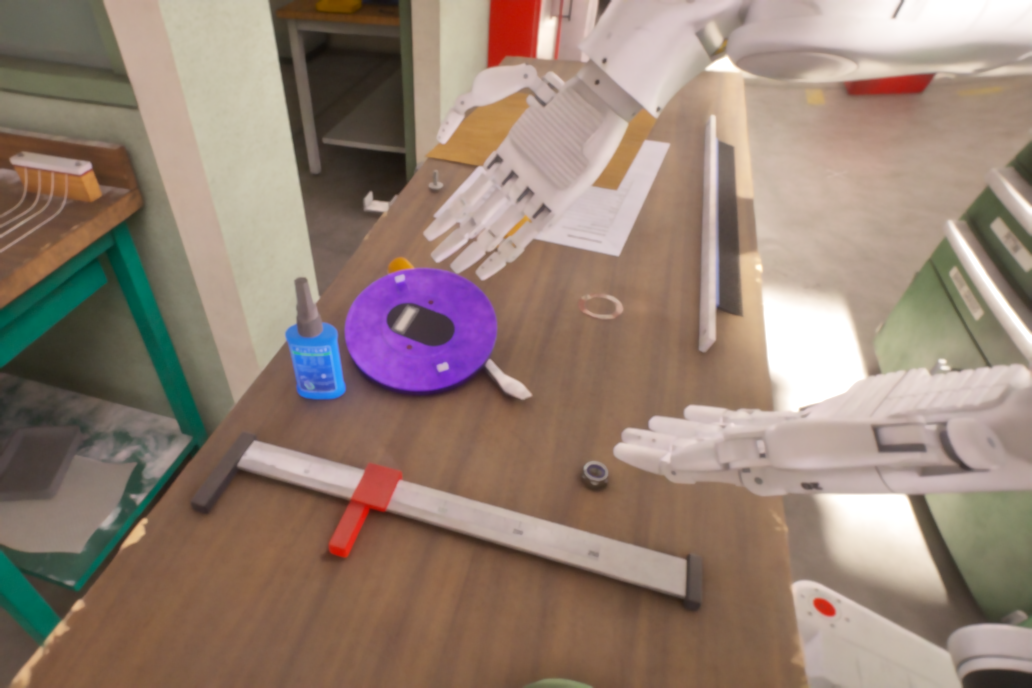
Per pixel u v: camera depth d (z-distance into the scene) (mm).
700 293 587
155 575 391
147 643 359
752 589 372
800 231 2559
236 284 1273
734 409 480
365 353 519
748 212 701
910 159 2981
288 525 415
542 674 340
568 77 1055
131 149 1138
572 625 359
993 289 1435
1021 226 1472
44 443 1553
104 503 1417
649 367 518
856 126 3296
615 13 423
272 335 1453
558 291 602
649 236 671
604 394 496
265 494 434
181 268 1297
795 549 1498
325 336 462
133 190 1166
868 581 1440
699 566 373
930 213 2616
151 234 1263
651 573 374
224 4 1076
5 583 1112
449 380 499
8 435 1584
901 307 1820
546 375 514
